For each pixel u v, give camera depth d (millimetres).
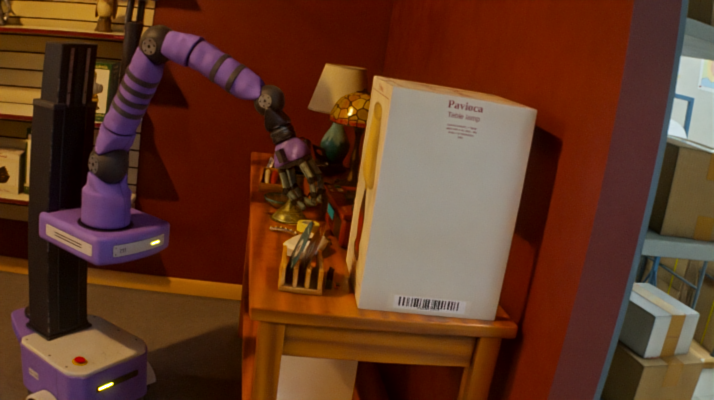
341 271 1448
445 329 1262
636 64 1030
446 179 1219
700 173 1228
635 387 1332
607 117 1072
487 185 1229
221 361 2519
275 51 2880
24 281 2850
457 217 1239
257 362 1240
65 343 1913
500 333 1283
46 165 1796
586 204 1118
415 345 1298
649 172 1082
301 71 2920
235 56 2859
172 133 2899
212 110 2902
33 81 2727
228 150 2957
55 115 1762
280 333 1232
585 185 1128
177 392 2240
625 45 1026
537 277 1275
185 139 2915
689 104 2915
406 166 1205
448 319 1275
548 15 1330
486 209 1241
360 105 2102
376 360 1293
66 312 1961
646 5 1007
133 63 1617
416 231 1237
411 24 2528
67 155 1837
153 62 1620
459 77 1887
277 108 1575
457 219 1240
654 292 1487
